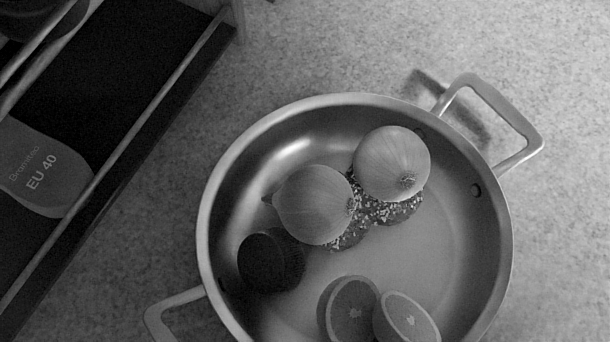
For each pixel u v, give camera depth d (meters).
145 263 0.734
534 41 0.850
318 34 0.857
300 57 0.843
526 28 0.858
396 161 0.671
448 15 0.868
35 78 0.537
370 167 0.679
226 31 0.808
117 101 0.769
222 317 0.657
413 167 0.675
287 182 0.674
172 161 0.784
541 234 0.745
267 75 0.832
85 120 0.760
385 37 0.854
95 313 0.712
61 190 0.694
